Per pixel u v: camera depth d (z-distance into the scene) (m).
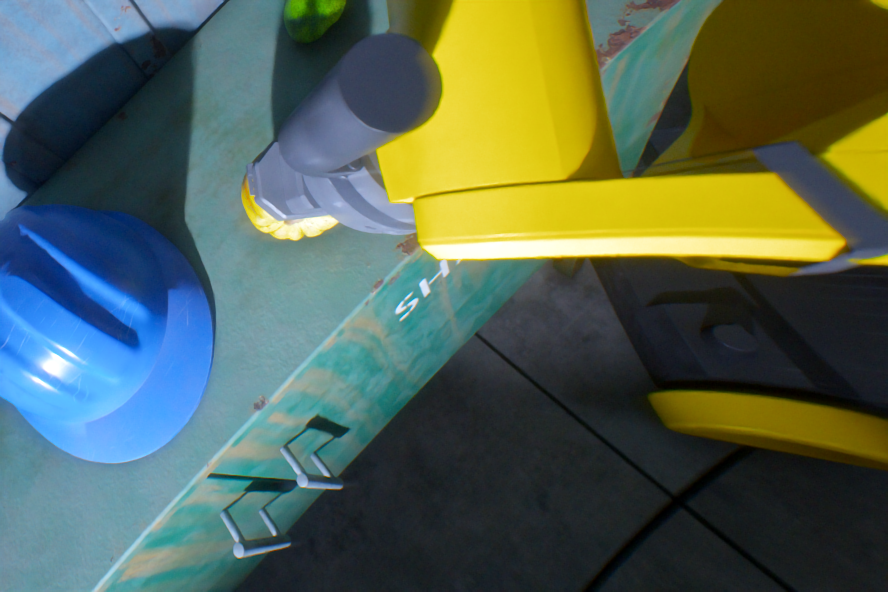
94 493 0.520
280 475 0.692
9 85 0.638
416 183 0.214
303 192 0.348
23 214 0.544
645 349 1.109
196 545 0.637
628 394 1.199
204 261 0.580
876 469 1.103
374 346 0.624
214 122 0.659
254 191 0.404
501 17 0.194
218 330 0.539
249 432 0.535
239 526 0.707
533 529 1.167
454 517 1.216
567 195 0.181
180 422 0.509
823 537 1.088
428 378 0.905
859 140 0.174
